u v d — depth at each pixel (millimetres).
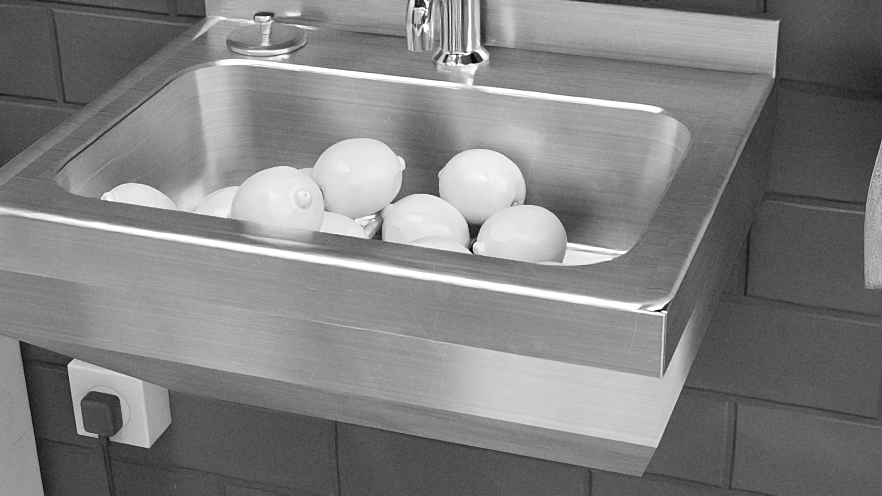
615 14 1349
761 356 1462
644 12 1339
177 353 1154
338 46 1408
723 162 1186
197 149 1395
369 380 1108
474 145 1342
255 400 1335
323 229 1238
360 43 1413
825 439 1478
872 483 1481
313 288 1087
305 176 1144
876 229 1278
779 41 1315
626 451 1119
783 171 1377
